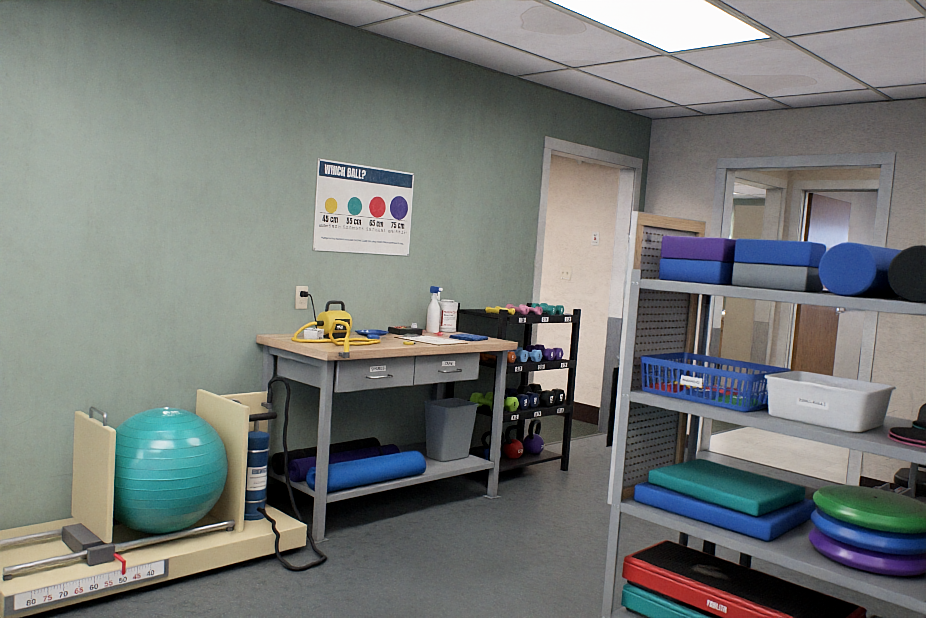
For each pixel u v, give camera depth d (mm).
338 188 4027
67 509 3256
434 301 4383
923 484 4298
